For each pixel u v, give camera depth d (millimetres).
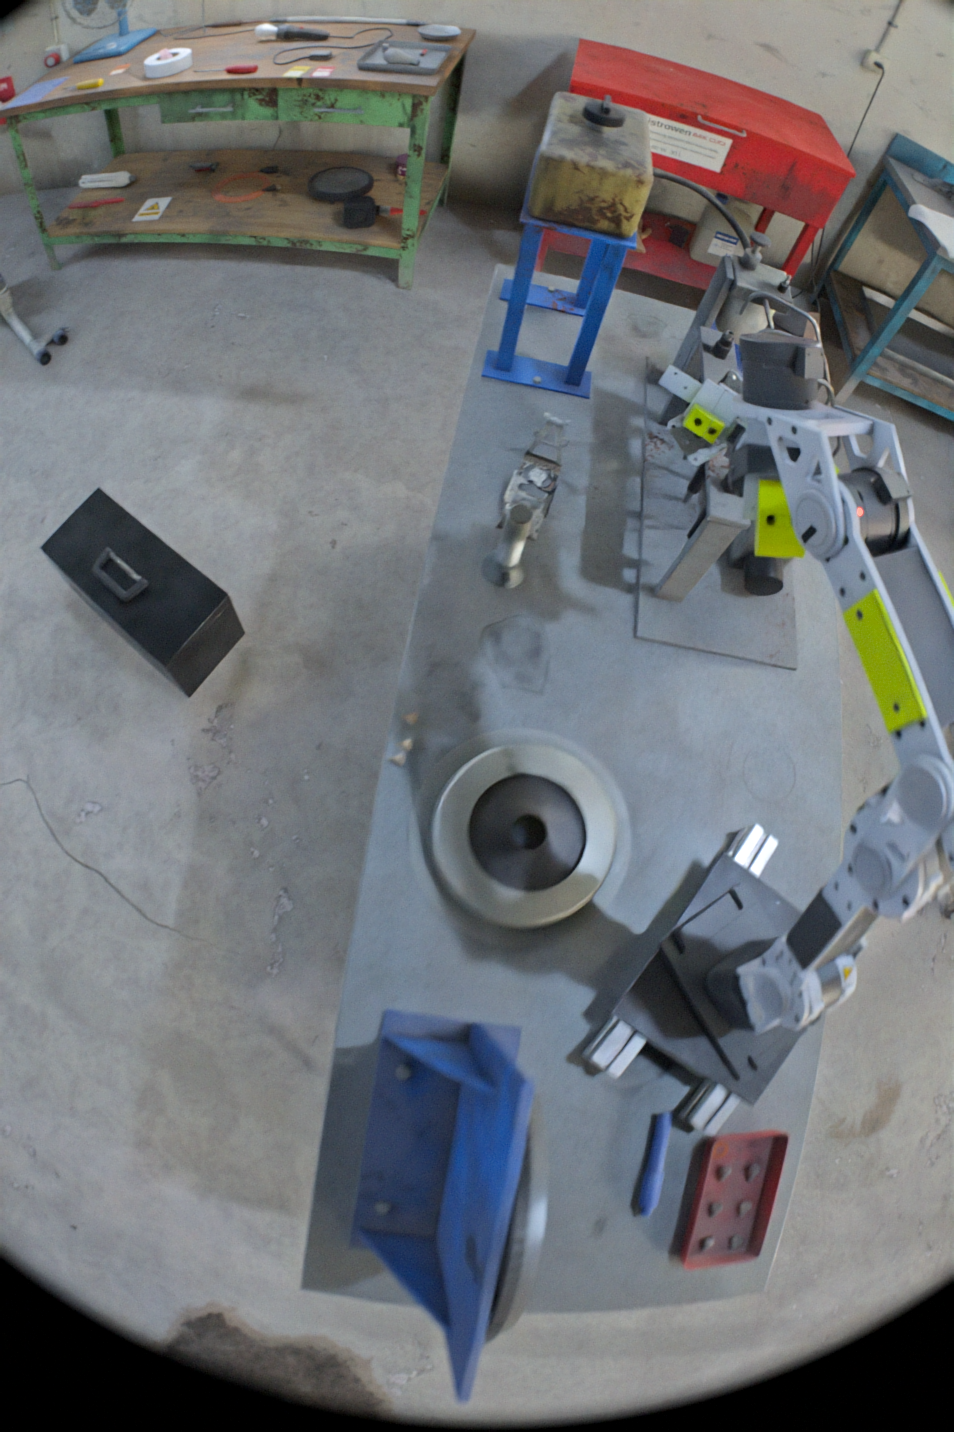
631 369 1094
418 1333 1052
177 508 1829
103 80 1465
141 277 2190
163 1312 956
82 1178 1095
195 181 2182
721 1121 634
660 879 783
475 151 2331
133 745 1565
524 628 885
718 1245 590
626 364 1097
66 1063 1222
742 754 858
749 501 482
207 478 1878
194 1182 1161
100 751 1544
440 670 848
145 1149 1173
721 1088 651
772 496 468
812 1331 1075
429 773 796
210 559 1783
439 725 822
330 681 1703
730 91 1700
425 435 2028
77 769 1516
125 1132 1181
